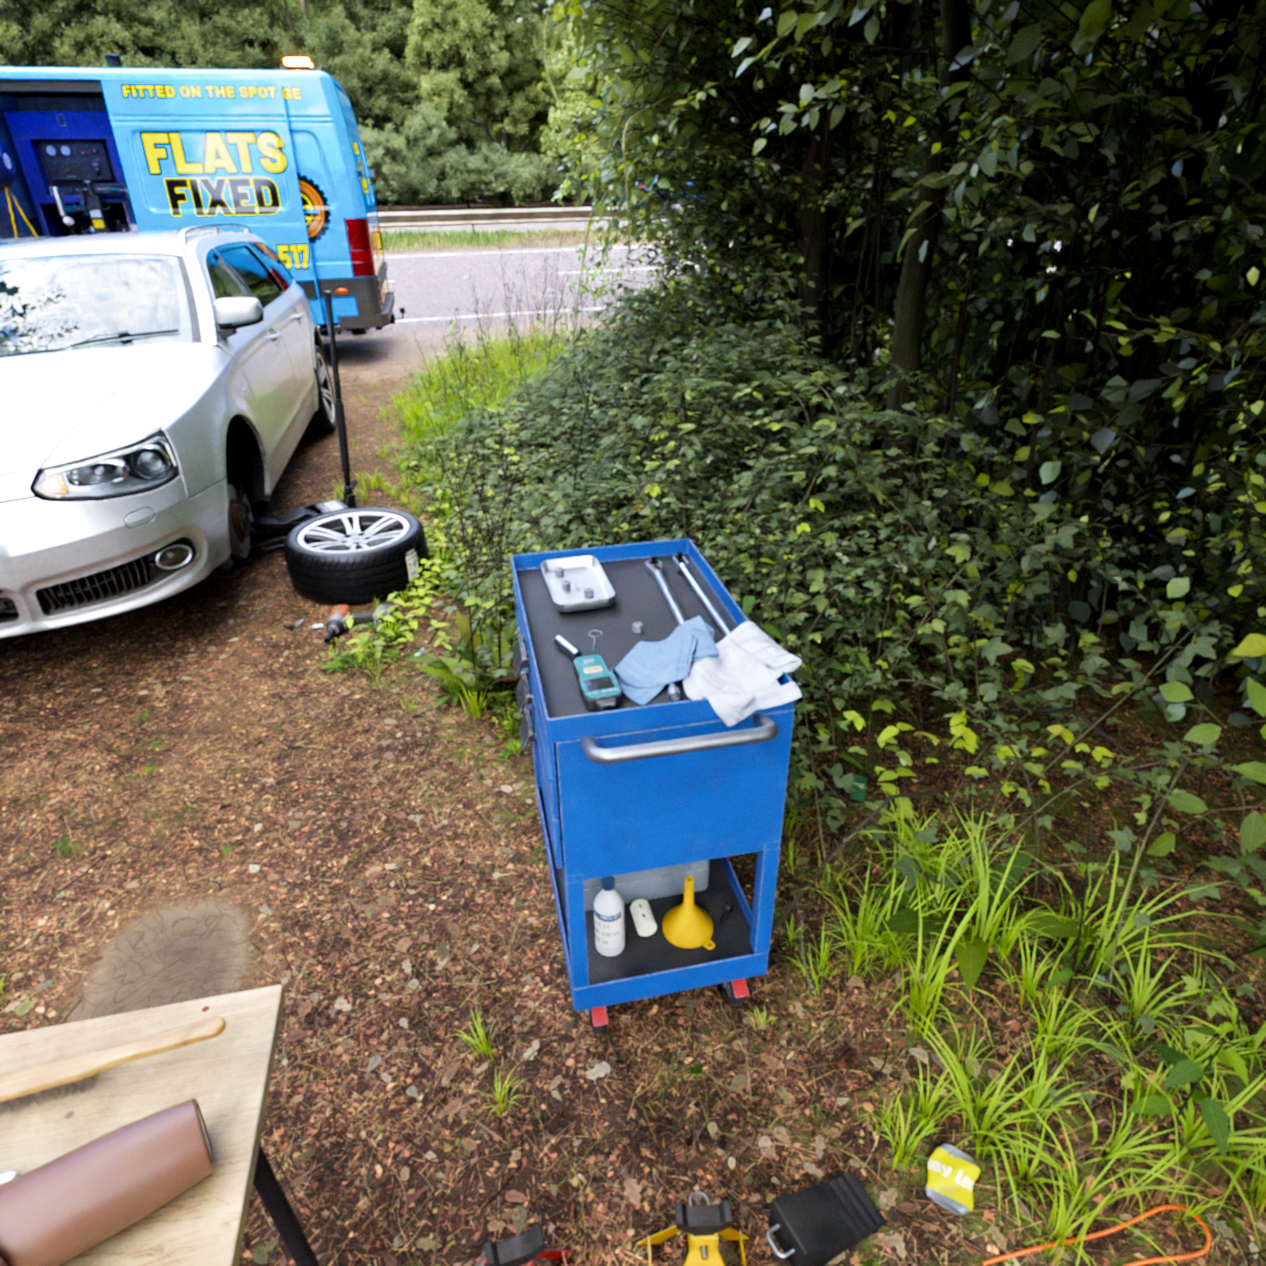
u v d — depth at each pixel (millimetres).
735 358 3271
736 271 4497
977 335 3927
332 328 4150
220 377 3667
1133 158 2597
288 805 2602
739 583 2716
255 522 4242
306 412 5506
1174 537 2617
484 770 2745
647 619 1813
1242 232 1682
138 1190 799
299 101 7408
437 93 29784
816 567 2754
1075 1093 1698
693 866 2003
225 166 7407
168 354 3612
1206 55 2041
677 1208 1316
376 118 32179
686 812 1587
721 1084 1792
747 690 1544
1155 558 3062
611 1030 1908
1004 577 2639
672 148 3655
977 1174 1614
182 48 27534
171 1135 828
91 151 8191
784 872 2319
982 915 1941
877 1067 1822
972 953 1884
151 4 27950
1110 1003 1867
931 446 2426
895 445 2995
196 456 3233
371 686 3206
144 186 7345
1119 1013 1727
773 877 1727
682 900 2027
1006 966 1956
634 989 1805
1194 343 1801
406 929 2168
